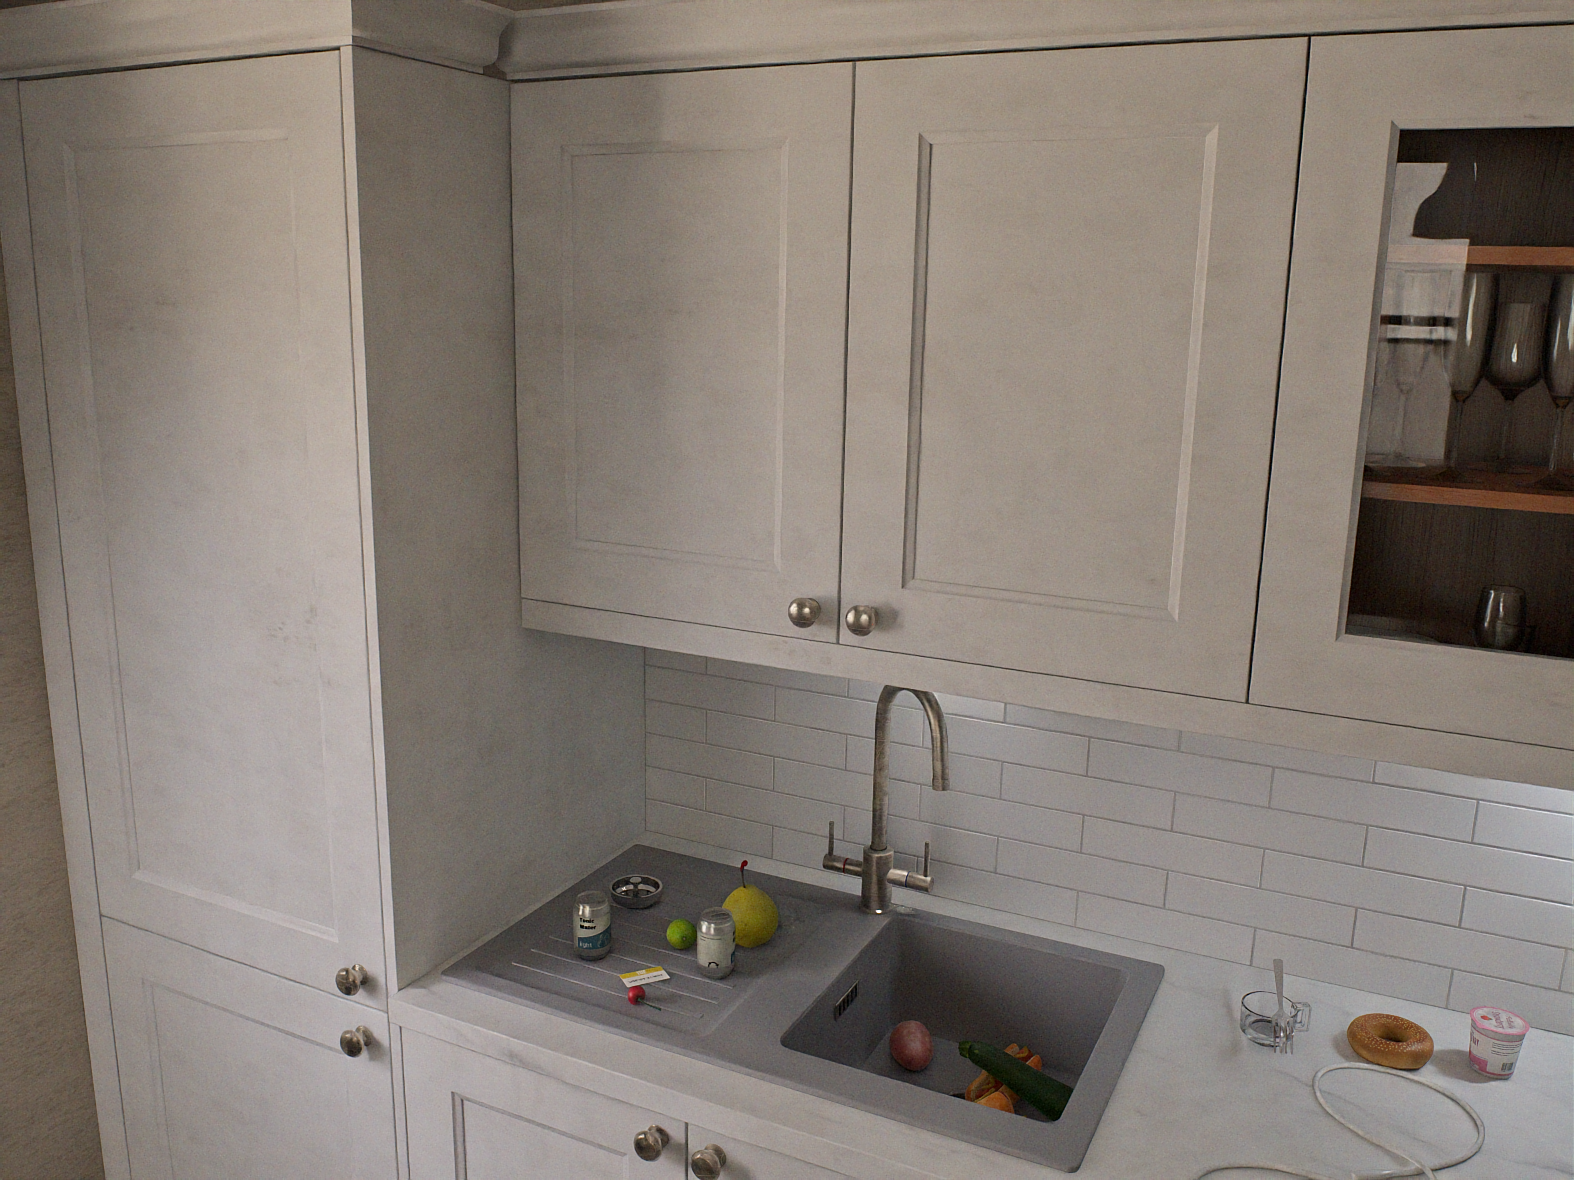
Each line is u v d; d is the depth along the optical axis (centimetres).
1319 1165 145.3
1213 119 139.2
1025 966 193.6
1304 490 142.2
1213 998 180.5
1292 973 186.7
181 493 180.1
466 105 170.5
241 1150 202.4
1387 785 176.3
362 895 177.8
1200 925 191.5
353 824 175.9
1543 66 125.1
